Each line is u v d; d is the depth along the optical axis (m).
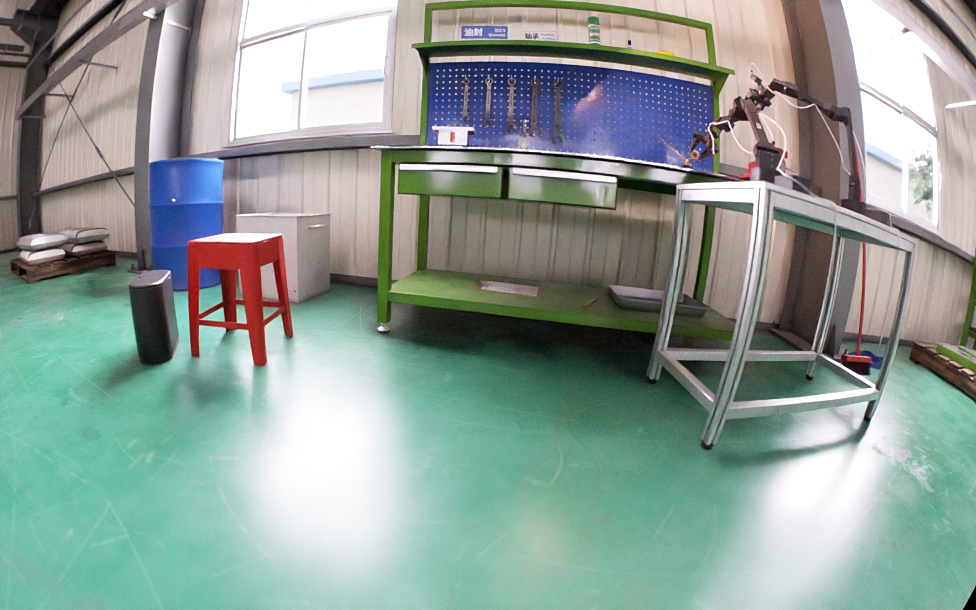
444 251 2.395
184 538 0.517
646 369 1.338
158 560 0.450
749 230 1.724
